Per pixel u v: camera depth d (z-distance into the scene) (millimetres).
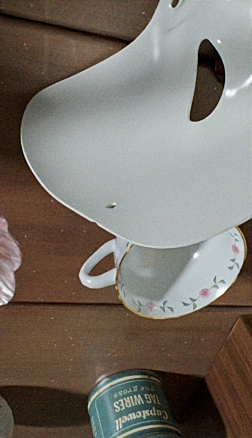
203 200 211
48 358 432
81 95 285
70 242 364
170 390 509
